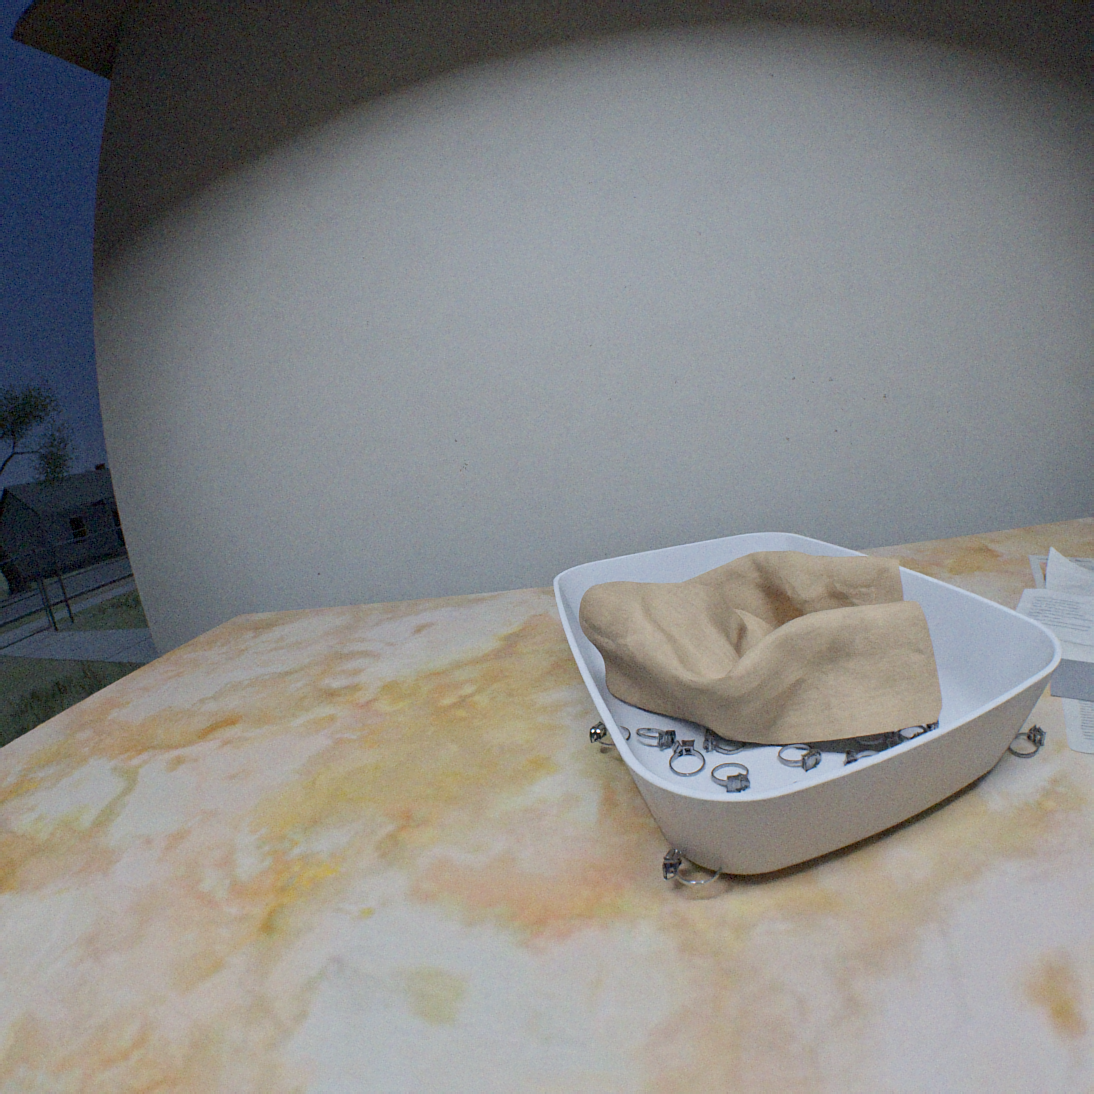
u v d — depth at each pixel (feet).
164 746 1.133
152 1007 0.383
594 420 2.704
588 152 2.322
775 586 1.101
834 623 0.736
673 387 2.582
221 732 1.205
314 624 2.132
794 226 2.222
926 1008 0.298
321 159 2.568
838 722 0.732
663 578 1.525
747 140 2.132
